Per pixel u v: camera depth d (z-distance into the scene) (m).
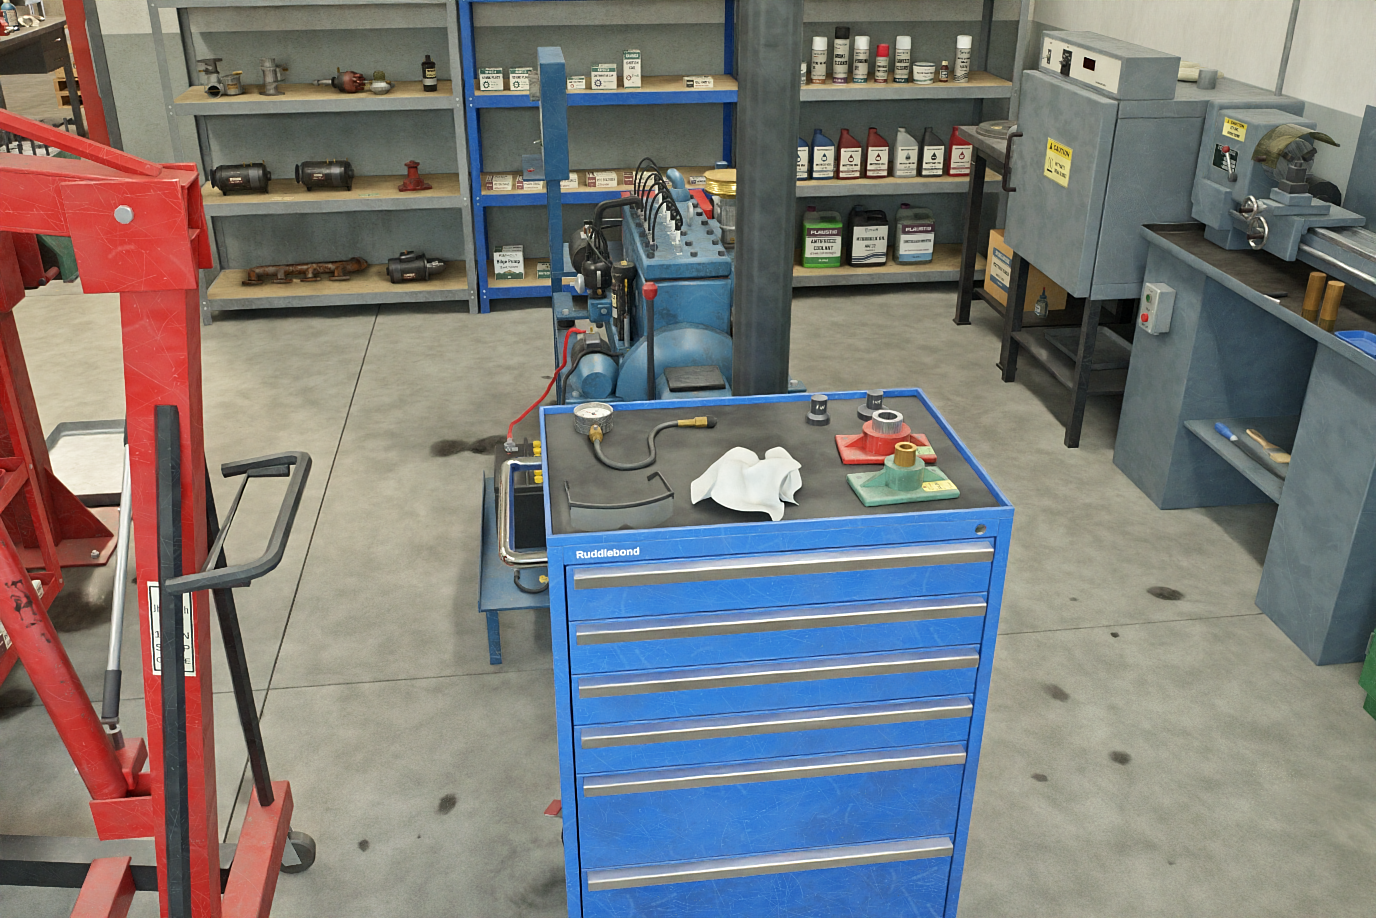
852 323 5.413
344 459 4.161
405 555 3.581
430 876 2.438
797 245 6.069
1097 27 5.085
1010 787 2.679
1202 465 3.785
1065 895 2.394
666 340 3.098
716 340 3.120
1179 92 3.866
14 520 3.587
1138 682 3.025
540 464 2.044
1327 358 2.974
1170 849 2.506
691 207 3.342
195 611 1.724
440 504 3.868
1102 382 4.238
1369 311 3.144
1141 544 3.646
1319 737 2.830
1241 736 2.834
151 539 1.666
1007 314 4.828
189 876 1.691
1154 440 3.850
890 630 1.822
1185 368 3.639
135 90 5.346
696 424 2.019
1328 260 3.135
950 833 2.029
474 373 4.870
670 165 5.809
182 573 1.625
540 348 5.124
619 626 1.741
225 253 5.703
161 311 1.530
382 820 2.582
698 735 1.832
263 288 5.472
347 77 5.108
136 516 1.648
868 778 1.947
